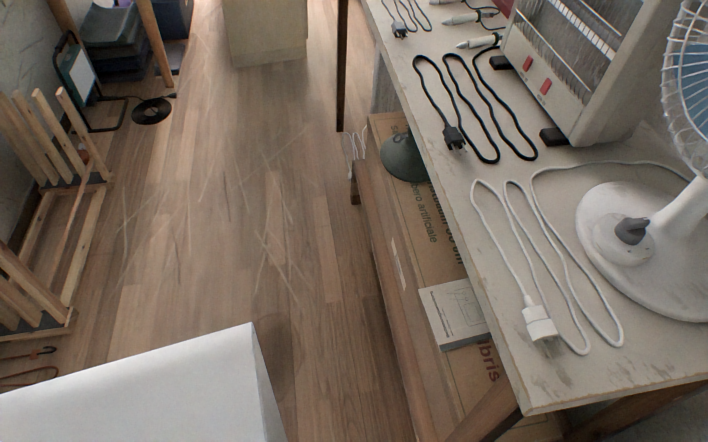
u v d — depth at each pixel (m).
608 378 0.425
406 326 1.105
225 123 1.935
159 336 1.270
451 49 0.840
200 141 1.848
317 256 1.480
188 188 1.665
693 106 0.394
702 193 0.448
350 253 1.494
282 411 1.148
